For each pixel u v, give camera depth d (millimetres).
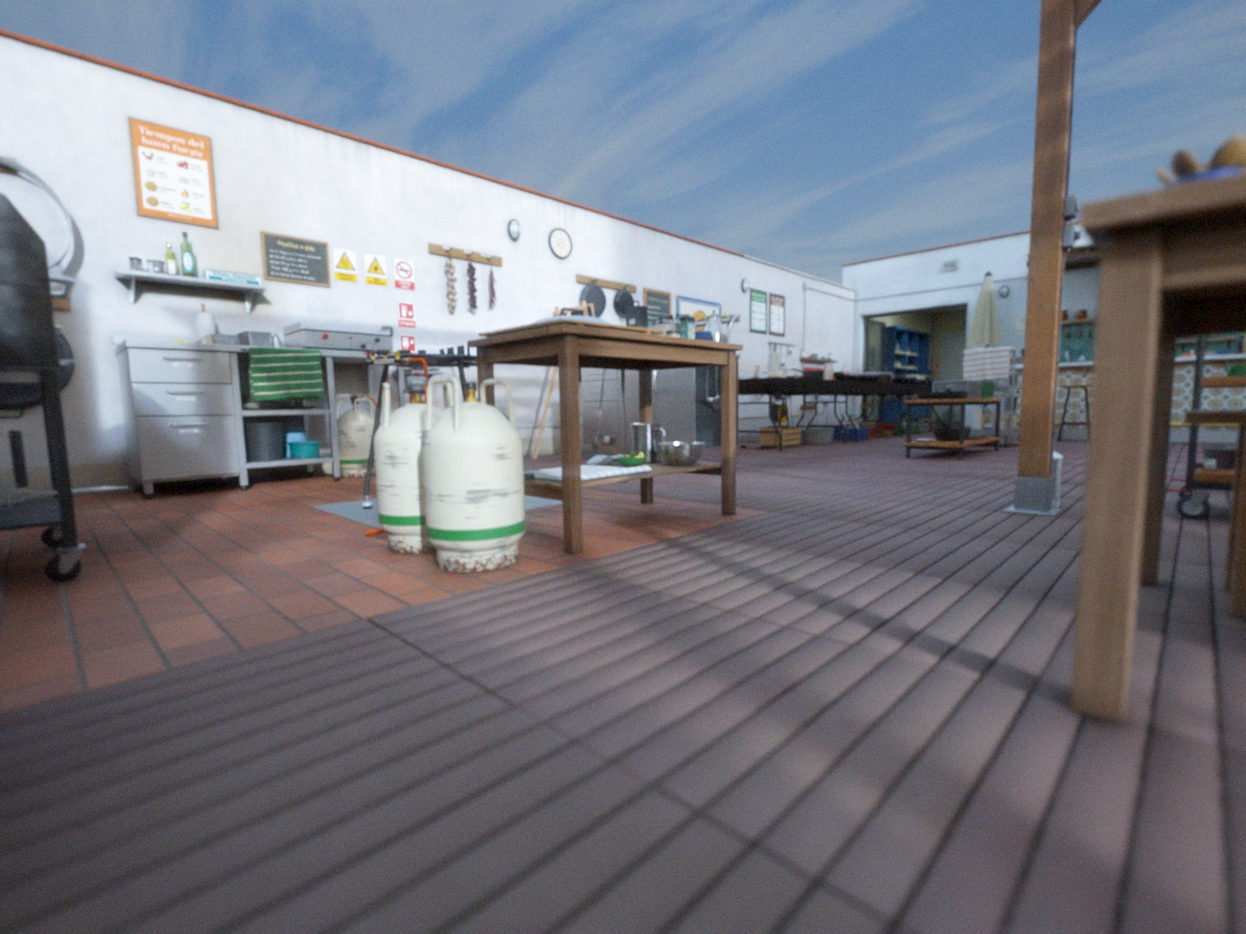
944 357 14312
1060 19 2304
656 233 7142
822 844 642
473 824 683
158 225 3775
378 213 4767
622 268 6769
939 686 995
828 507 2744
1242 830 647
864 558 1829
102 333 3616
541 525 2431
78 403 3558
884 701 948
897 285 10652
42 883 603
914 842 642
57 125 3413
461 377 2766
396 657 1151
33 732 894
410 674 1076
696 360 2361
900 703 941
